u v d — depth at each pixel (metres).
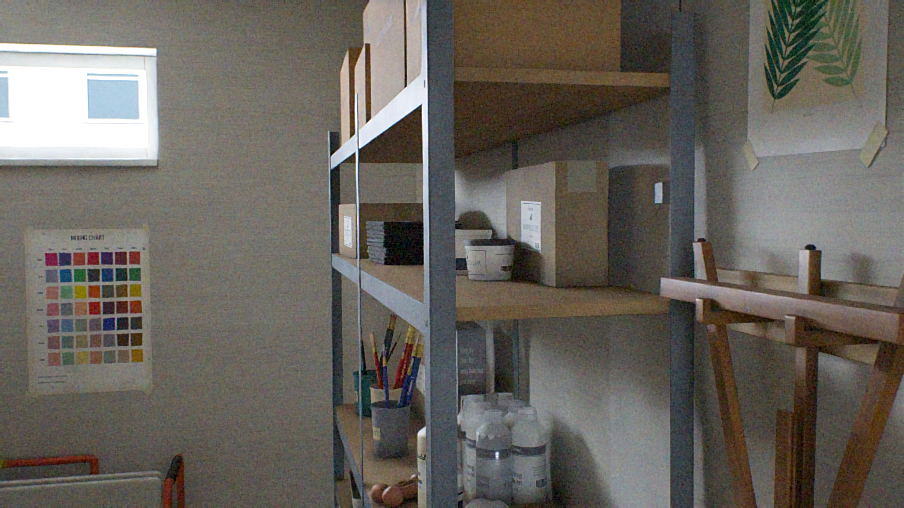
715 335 1.022
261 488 3.286
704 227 1.162
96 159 3.085
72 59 3.210
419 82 1.128
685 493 1.160
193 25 3.165
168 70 3.152
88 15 3.086
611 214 1.473
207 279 3.212
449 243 1.075
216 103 3.194
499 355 2.201
